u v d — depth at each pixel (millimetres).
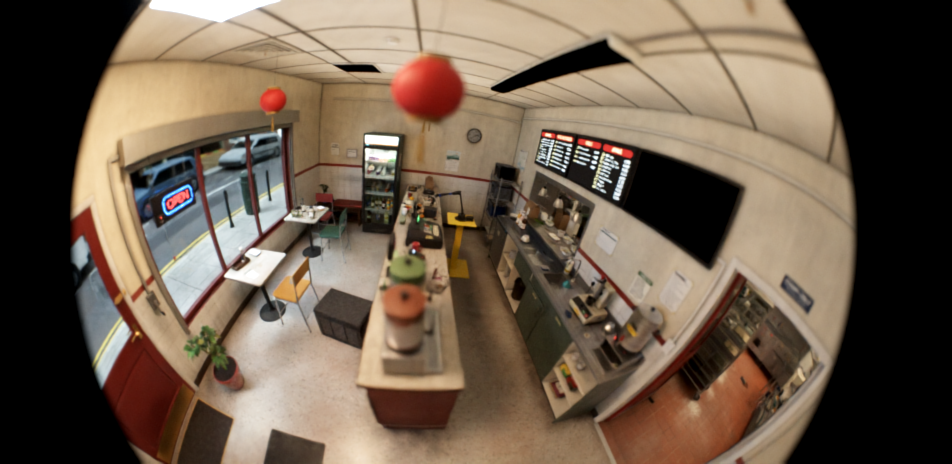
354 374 1877
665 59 645
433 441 1457
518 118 4384
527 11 755
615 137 1971
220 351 1043
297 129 3038
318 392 1572
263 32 797
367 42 1420
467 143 4512
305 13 740
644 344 1306
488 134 4477
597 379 1320
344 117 3864
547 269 2621
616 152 1906
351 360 2009
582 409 1636
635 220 1734
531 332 2450
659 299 1376
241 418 960
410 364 1128
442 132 4338
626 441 1376
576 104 2536
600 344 1613
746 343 1133
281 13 647
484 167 4800
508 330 2829
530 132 4048
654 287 1450
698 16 247
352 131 4029
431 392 1158
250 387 1273
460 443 1474
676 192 1248
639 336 1277
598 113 2204
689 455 902
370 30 1167
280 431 1073
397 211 4781
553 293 2239
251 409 1095
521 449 1447
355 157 4271
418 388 1119
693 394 1679
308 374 1695
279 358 1705
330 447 1155
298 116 2747
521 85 2137
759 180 566
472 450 1423
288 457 904
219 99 1192
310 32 1037
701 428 1148
